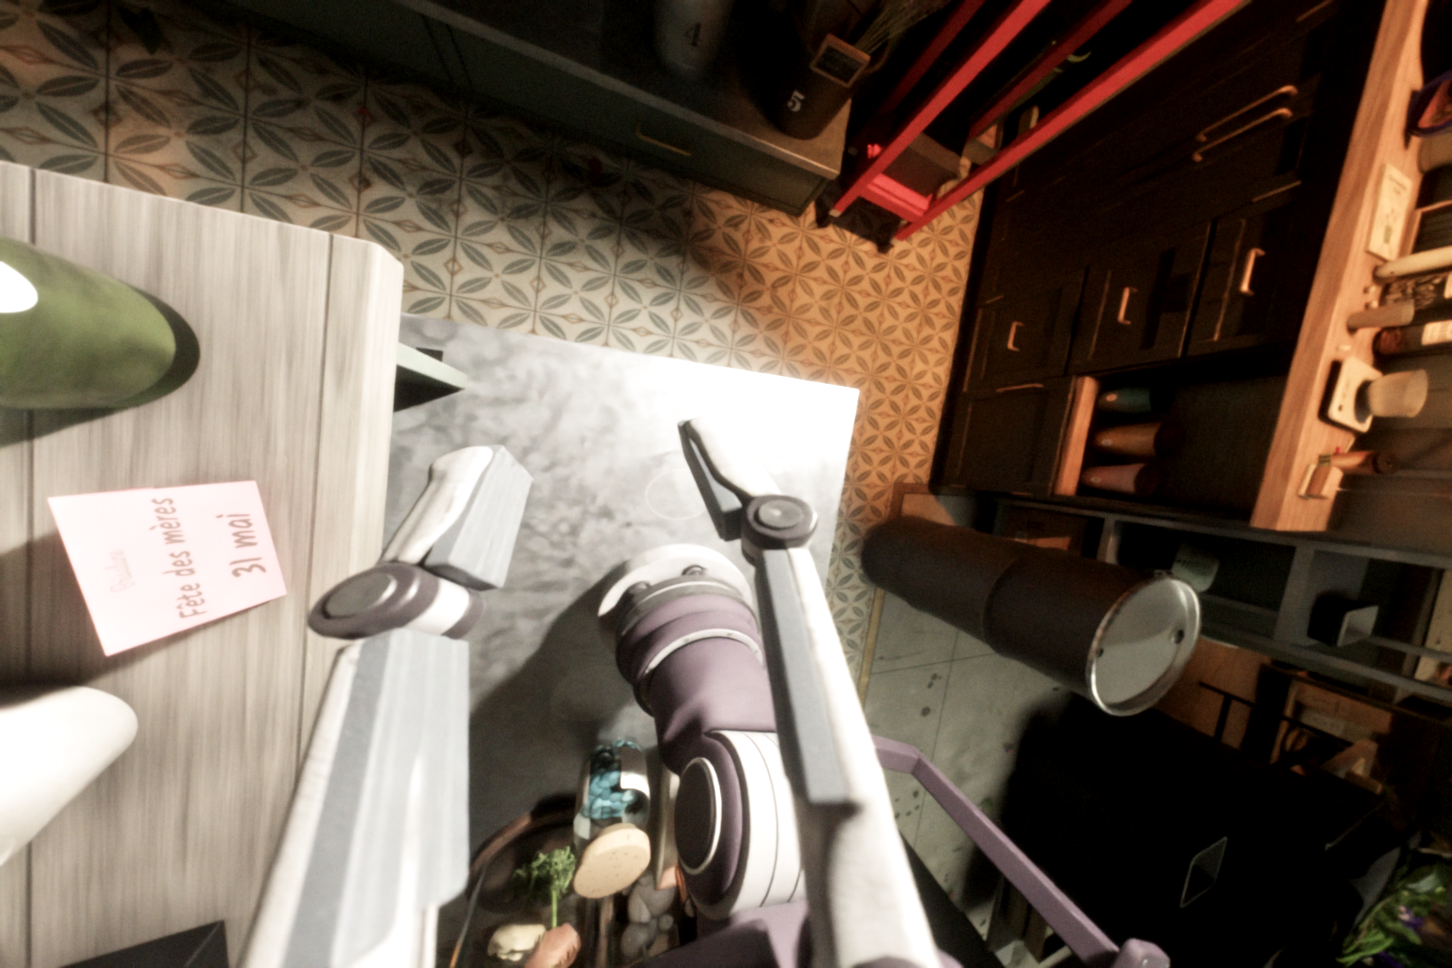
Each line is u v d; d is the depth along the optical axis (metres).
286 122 0.765
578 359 0.346
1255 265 0.767
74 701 0.146
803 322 1.225
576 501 0.361
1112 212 1.012
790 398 0.427
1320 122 0.708
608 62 0.762
